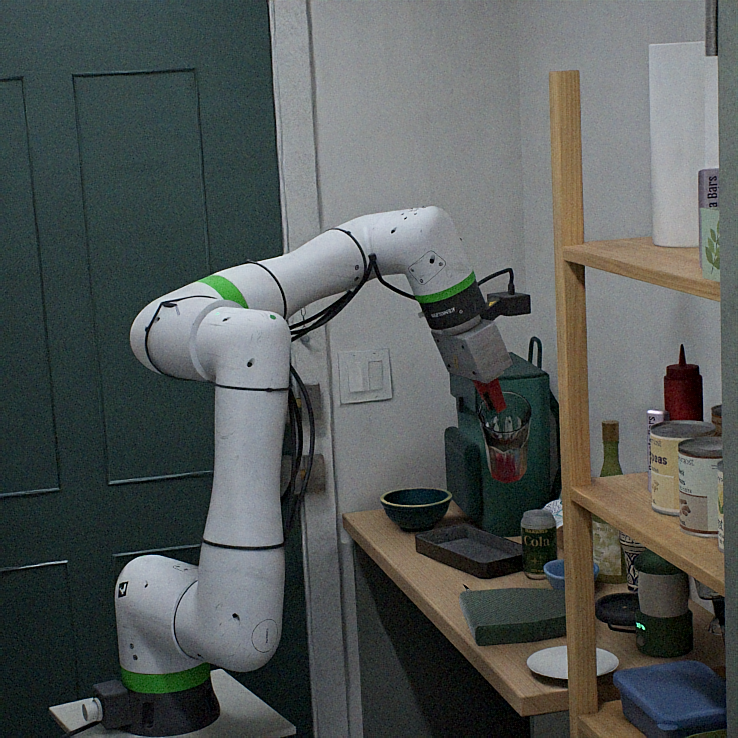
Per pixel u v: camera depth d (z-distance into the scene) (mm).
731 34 1531
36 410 3449
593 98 3208
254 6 3429
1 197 3362
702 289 1961
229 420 2325
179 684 2479
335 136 3514
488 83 3581
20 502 3472
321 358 3568
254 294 2520
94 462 3498
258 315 2323
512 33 3576
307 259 2626
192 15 3400
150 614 2426
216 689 2653
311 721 3719
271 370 2320
